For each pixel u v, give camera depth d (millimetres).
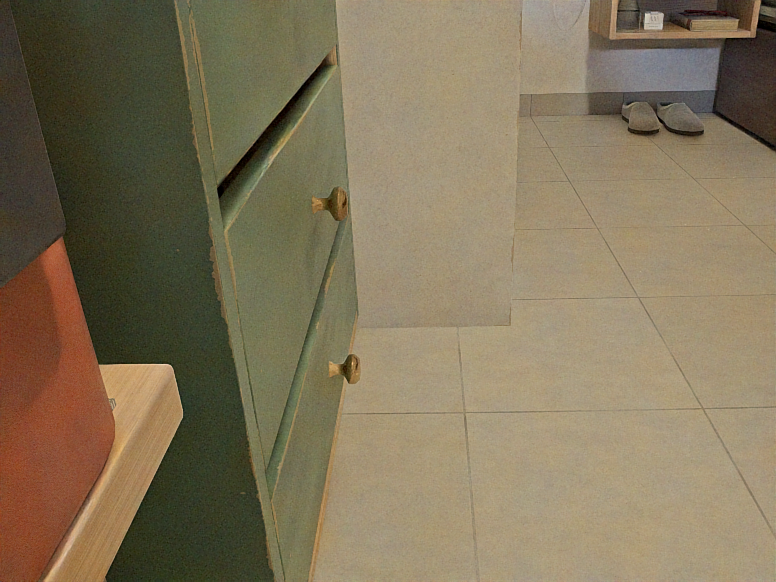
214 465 405
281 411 480
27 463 175
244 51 398
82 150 319
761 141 2085
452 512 788
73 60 299
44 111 310
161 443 265
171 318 359
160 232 337
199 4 318
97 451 214
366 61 968
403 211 1070
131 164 321
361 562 729
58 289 193
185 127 312
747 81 2130
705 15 2149
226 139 360
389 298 1142
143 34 293
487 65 963
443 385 1013
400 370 1053
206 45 328
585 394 977
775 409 923
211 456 402
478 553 733
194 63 311
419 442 901
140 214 333
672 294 1230
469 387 1006
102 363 375
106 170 323
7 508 166
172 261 344
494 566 716
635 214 1582
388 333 1153
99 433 215
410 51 959
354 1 931
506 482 827
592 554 723
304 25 597
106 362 374
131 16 290
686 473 824
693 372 1011
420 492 819
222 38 355
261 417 424
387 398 991
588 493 804
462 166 1033
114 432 229
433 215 1071
